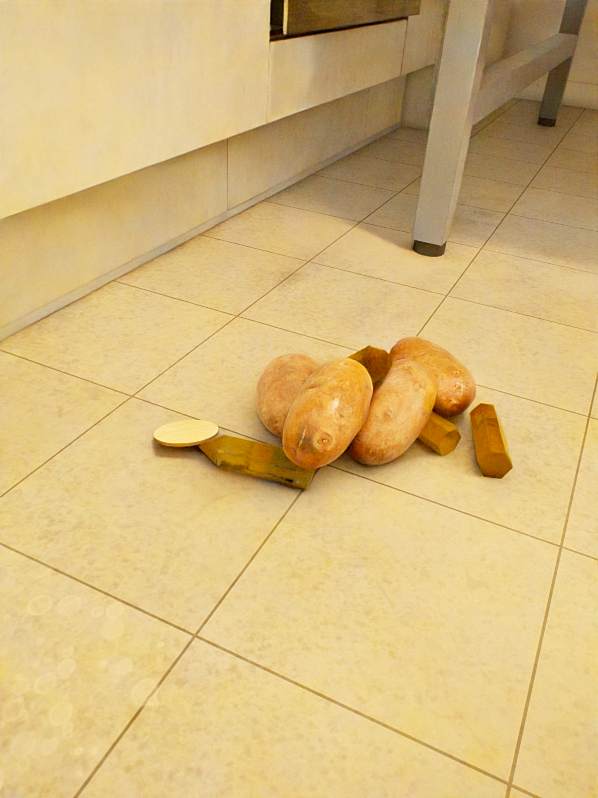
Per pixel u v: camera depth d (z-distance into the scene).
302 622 0.447
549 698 0.413
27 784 0.352
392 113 1.659
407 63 1.453
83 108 0.647
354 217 1.127
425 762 0.375
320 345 0.759
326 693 0.406
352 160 1.429
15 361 0.689
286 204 1.160
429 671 0.423
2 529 0.498
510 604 0.471
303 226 1.075
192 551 0.492
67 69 0.615
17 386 0.653
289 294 0.863
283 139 1.179
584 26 2.054
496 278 0.951
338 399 0.509
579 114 2.045
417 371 0.581
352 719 0.393
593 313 0.876
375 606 0.462
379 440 0.552
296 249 0.992
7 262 0.702
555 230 1.139
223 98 0.857
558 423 0.661
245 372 0.701
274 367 0.613
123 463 0.569
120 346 0.728
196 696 0.399
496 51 1.980
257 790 0.357
